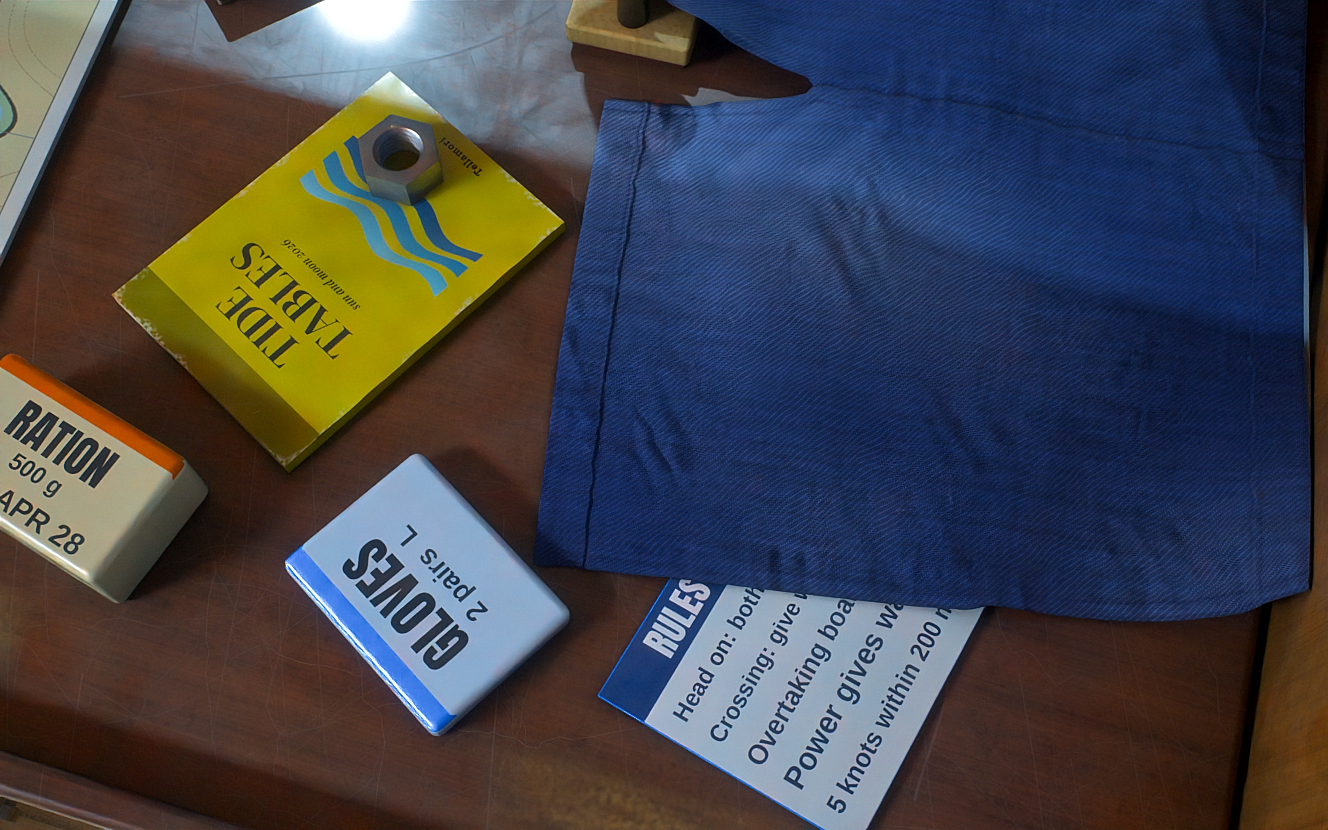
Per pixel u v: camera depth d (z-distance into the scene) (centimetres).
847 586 54.8
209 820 50.2
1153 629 54.8
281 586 55.5
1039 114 62.2
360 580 54.3
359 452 57.5
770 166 61.0
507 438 57.7
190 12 65.2
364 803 52.5
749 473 56.5
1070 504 56.2
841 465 56.6
